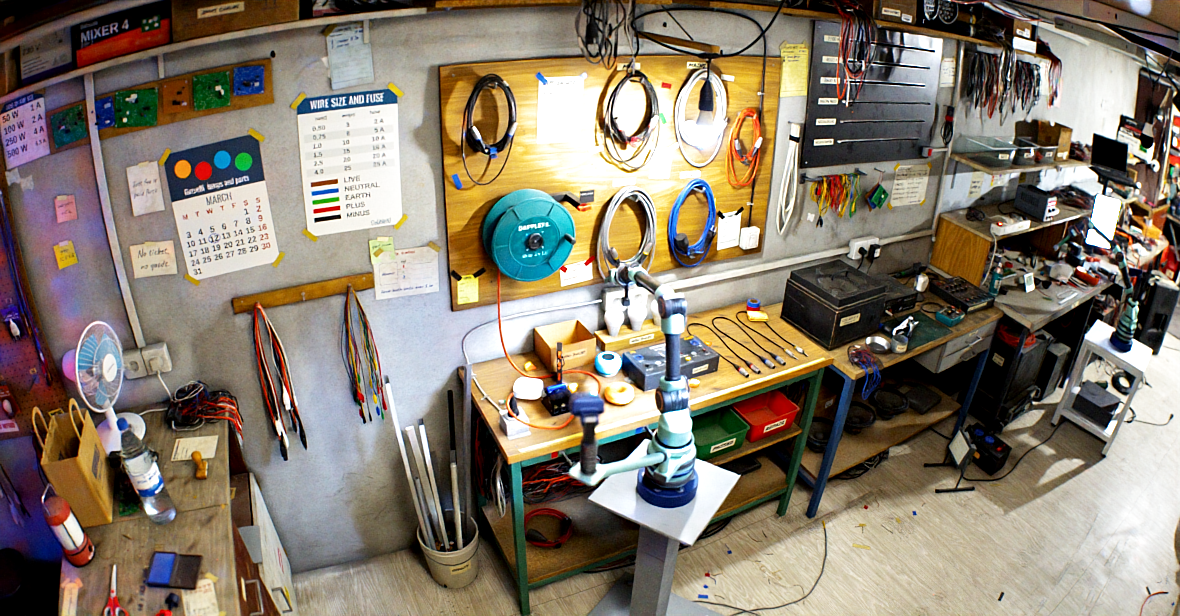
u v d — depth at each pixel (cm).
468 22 181.5
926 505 275.6
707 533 267.8
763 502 285.4
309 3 149.2
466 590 238.8
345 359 209.7
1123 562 214.1
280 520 223.5
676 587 242.6
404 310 212.1
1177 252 458.4
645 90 214.2
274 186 176.5
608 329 240.9
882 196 283.7
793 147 248.5
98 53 118.1
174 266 170.3
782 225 270.0
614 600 235.4
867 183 283.9
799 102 246.9
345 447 223.4
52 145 136.0
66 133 136.6
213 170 165.6
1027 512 261.1
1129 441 296.5
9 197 133.7
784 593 237.0
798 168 260.9
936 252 326.7
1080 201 371.7
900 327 261.8
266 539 193.3
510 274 206.2
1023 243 369.9
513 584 243.1
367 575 241.1
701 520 175.0
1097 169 329.5
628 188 221.5
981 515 264.6
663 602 209.3
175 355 181.1
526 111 199.8
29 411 157.4
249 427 203.1
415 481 211.0
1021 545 242.4
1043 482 278.7
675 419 173.8
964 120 300.8
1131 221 427.2
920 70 268.8
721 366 233.0
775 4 191.3
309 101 170.9
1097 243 347.7
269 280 187.1
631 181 227.0
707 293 267.0
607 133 215.2
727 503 258.8
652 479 179.6
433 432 237.4
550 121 204.5
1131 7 107.2
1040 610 205.2
